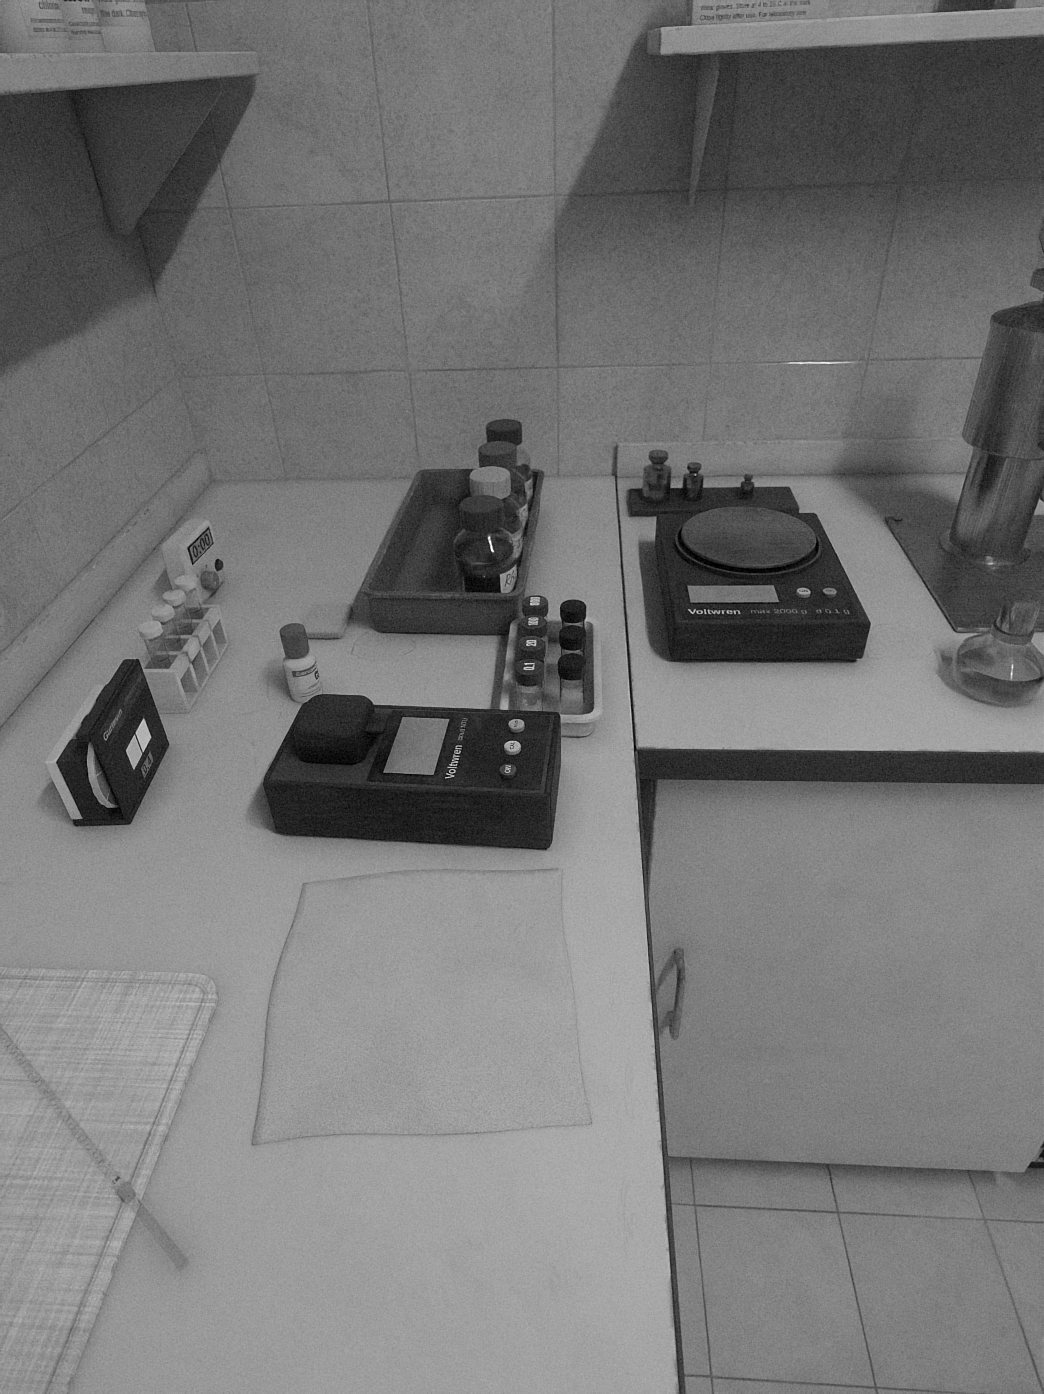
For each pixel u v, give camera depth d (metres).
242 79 1.018
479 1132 0.505
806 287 1.111
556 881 0.654
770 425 1.219
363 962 0.603
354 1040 0.555
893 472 1.233
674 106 1.006
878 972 0.978
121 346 1.080
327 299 1.157
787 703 0.820
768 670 0.864
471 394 1.220
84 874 0.681
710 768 0.782
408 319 1.166
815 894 0.909
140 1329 0.433
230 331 1.190
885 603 0.956
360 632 0.953
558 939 0.611
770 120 1.008
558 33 0.973
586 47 0.979
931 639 0.896
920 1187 1.291
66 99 0.963
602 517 1.161
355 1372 0.416
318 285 1.147
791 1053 1.084
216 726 0.828
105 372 1.044
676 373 1.185
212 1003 0.578
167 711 0.845
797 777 0.782
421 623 0.932
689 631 0.853
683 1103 1.171
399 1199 0.478
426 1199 0.477
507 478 0.950
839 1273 1.205
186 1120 0.519
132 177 1.017
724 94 0.996
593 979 0.586
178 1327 0.433
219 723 0.831
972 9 0.938
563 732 0.785
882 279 1.100
